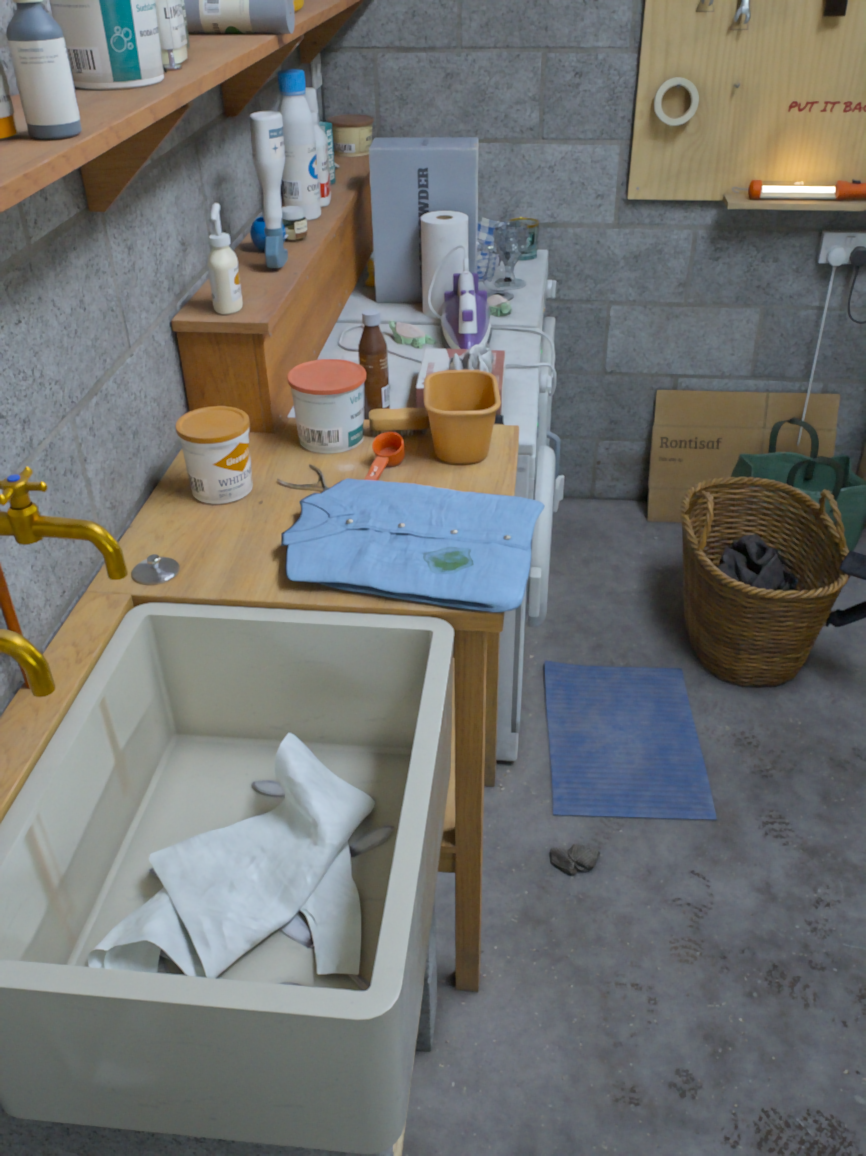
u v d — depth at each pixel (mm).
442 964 1947
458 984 1891
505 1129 1689
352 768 1472
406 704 1449
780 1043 1807
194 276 1837
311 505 1569
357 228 2542
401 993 935
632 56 2638
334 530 1505
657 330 3045
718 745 2428
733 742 2436
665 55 2610
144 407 1635
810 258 2879
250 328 1714
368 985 1180
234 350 1757
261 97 2201
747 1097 1728
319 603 1406
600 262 2947
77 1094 1041
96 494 1471
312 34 2469
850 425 3152
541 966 1941
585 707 2534
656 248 2909
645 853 2162
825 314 2912
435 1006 1836
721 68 2613
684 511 2639
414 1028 1122
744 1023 1840
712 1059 1784
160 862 1278
